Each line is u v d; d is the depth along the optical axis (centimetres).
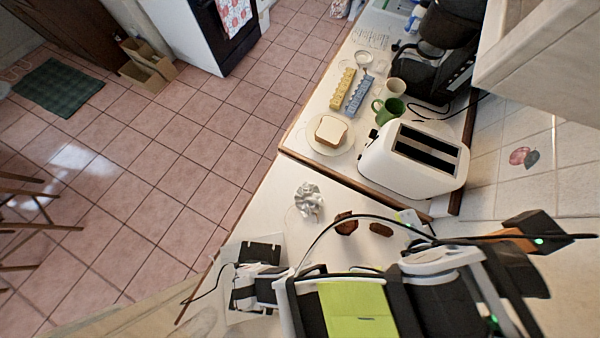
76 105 186.9
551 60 16.4
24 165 163.7
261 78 203.1
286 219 62.0
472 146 60.2
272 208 63.3
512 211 39.7
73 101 189.2
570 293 27.4
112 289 129.8
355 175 67.4
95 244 140.4
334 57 89.6
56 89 194.9
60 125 179.2
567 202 31.9
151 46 194.4
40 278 132.0
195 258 137.3
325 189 65.9
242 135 176.3
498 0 24.0
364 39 94.4
